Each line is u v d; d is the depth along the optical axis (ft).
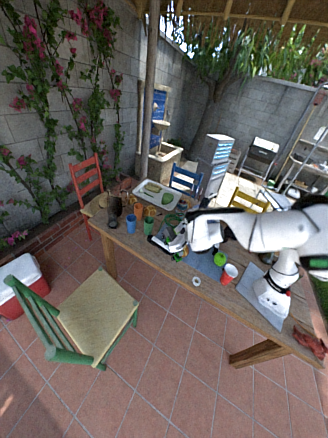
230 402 3.254
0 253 4.324
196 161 15.027
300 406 3.317
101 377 3.244
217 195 10.173
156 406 3.054
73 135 4.914
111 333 2.697
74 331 2.608
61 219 5.780
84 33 4.026
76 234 6.119
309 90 10.409
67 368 3.243
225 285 2.732
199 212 1.870
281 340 2.161
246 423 3.027
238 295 2.621
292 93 11.036
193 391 3.316
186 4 5.001
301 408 3.292
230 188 11.865
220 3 4.591
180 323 4.375
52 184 5.021
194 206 4.357
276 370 3.802
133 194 4.140
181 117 14.813
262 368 3.802
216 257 2.911
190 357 3.797
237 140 14.680
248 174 15.347
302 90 10.669
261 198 11.611
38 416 2.656
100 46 4.768
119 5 5.038
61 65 4.230
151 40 5.305
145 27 6.130
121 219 3.562
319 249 1.138
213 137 7.167
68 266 5.063
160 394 3.203
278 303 2.384
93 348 2.486
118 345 3.747
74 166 4.326
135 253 2.982
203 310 4.750
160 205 4.049
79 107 4.797
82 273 4.973
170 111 12.123
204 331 4.303
